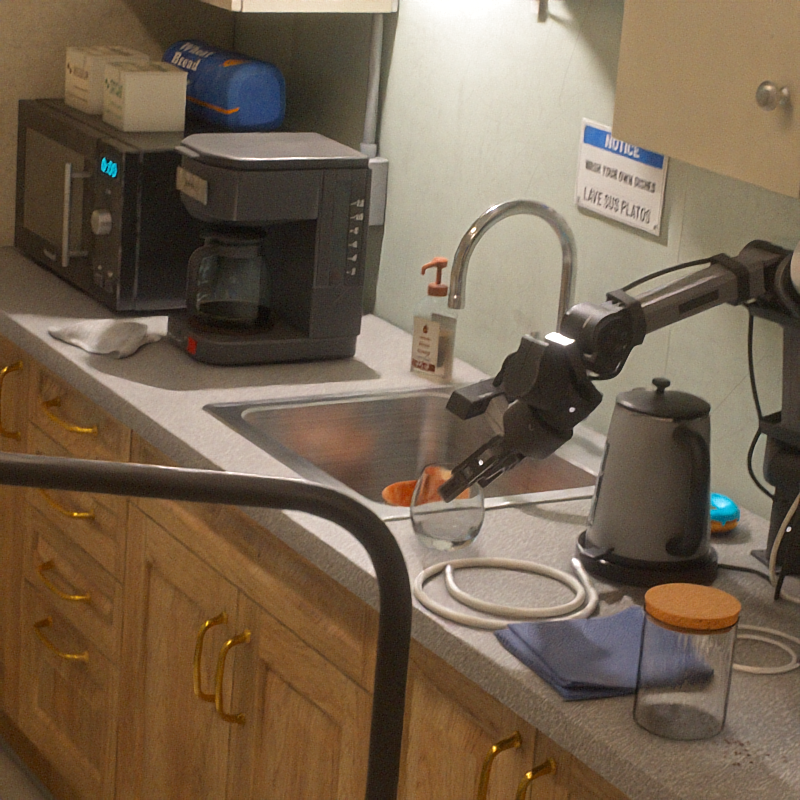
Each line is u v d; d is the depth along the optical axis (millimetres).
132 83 3978
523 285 3656
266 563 3203
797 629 2783
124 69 3996
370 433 3592
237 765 3332
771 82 2560
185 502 3426
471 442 3583
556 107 3537
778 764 2413
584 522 3100
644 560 2880
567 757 2573
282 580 3174
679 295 2745
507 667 2606
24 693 4084
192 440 3316
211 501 2055
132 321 3811
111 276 3925
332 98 4156
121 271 3900
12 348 4005
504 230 3692
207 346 3677
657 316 2730
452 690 2782
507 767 2686
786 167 2588
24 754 4300
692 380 3290
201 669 3424
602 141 3432
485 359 3772
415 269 3946
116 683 3708
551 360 2663
